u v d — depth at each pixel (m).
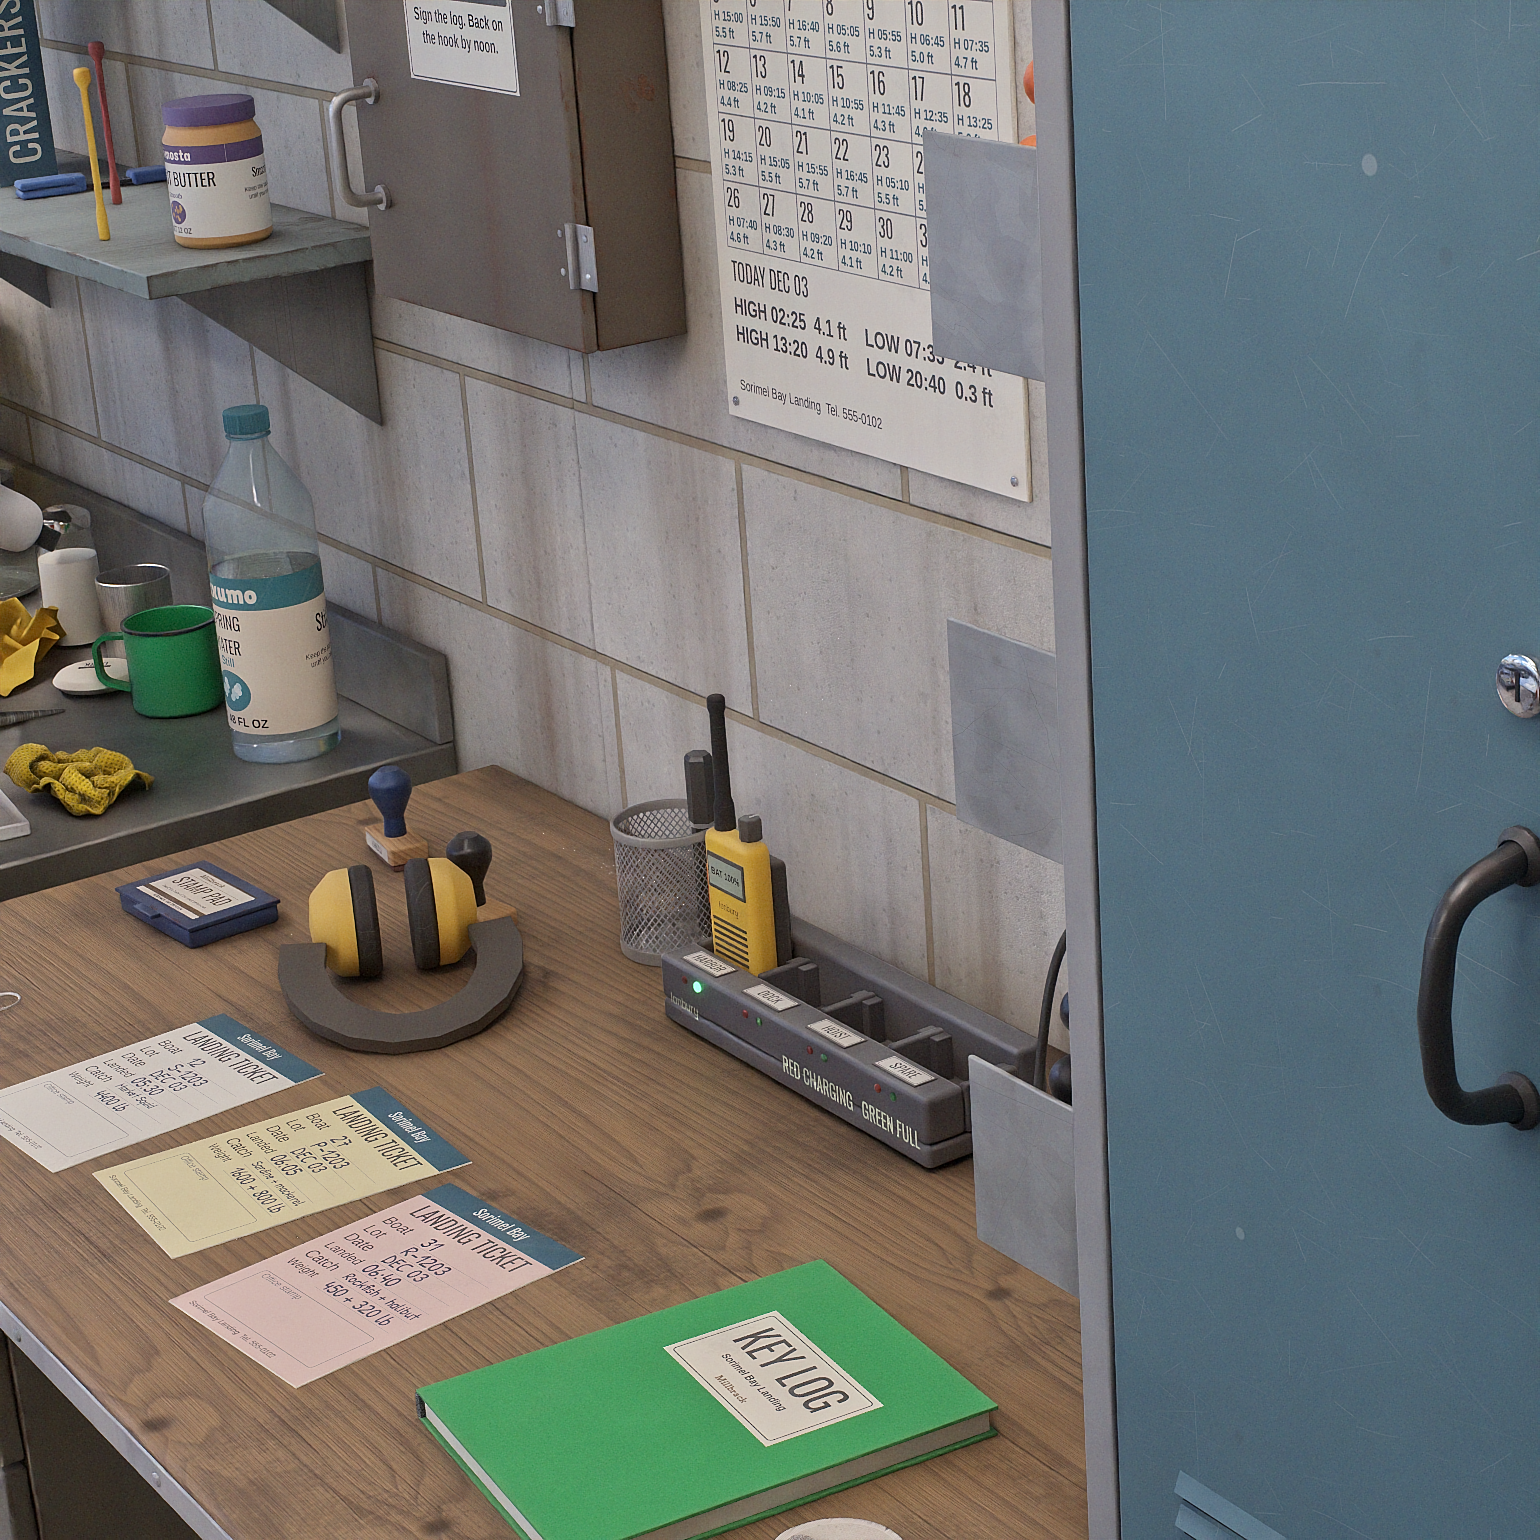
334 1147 2.046
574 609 2.539
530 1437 1.672
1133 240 1.153
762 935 2.135
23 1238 1.959
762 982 2.120
